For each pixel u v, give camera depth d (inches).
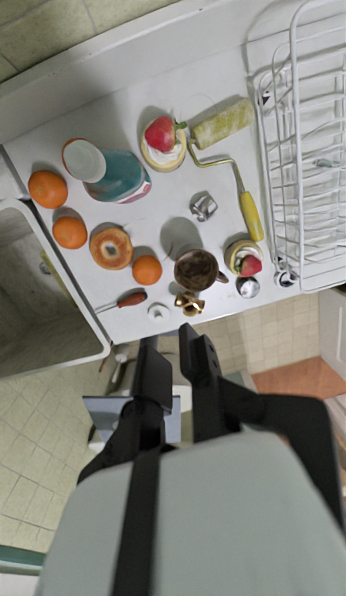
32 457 27.42
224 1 6.76
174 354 65.89
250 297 16.25
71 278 16.58
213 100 10.59
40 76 7.61
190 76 10.00
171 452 2.43
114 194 8.28
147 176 10.86
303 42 9.33
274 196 13.41
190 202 13.46
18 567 20.97
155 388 4.27
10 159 12.14
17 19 5.73
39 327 31.53
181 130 10.24
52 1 5.59
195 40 8.27
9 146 11.10
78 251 14.74
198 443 2.42
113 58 7.92
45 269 28.45
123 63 8.38
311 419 2.10
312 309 59.84
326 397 85.73
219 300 17.47
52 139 11.11
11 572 20.16
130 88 10.14
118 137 11.32
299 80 10.17
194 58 9.44
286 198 13.49
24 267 27.64
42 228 14.29
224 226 14.37
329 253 15.68
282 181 10.51
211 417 2.60
